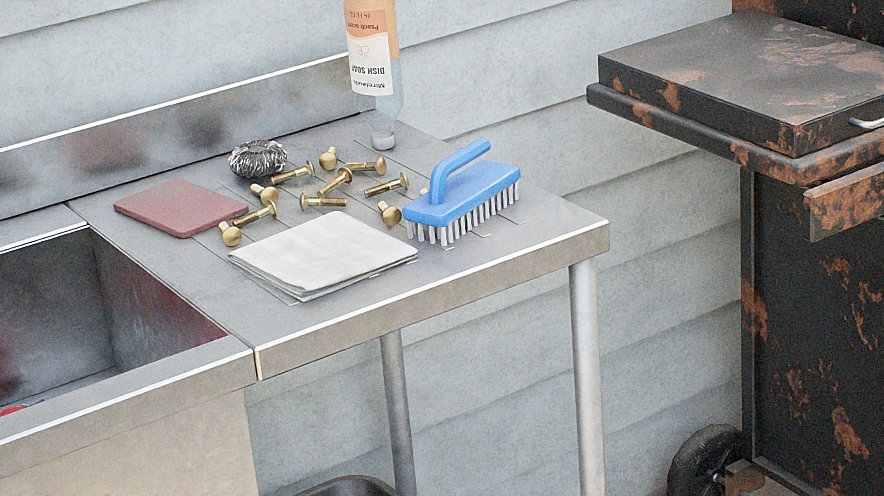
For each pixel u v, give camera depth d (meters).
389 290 1.807
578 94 2.559
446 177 1.905
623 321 2.769
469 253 1.875
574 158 2.600
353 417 2.521
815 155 2.059
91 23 2.099
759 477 2.819
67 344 2.082
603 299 2.733
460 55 2.424
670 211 2.750
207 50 2.194
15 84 2.066
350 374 2.498
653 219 2.734
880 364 2.481
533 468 2.770
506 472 2.727
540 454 2.757
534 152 2.554
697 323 2.877
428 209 1.894
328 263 1.862
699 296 2.849
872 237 2.416
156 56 2.158
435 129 2.433
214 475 1.791
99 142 2.106
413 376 2.562
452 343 2.587
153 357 1.988
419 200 1.920
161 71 2.167
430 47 2.393
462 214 1.905
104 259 2.035
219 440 1.780
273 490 2.475
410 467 2.522
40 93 2.086
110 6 2.097
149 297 1.936
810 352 2.607
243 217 1.986
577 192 2.633
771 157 2.070
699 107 2.172
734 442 2.844
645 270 2.767
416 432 2.606
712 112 2.153
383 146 2.172
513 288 2.612
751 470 2.802
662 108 2.246
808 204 2.036
